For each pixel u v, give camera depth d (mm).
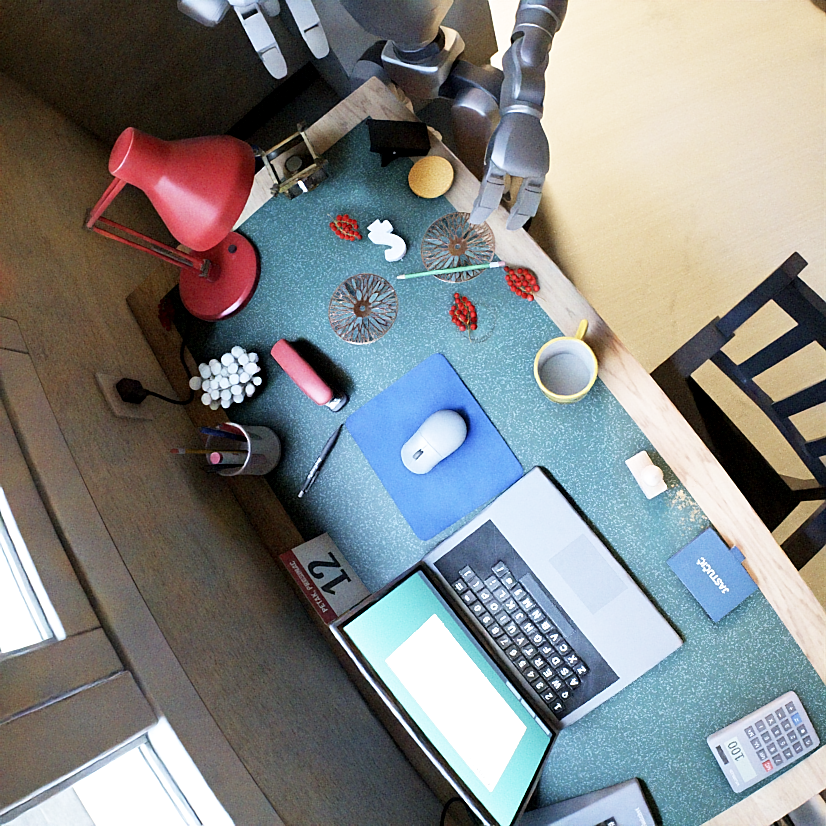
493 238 831
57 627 477
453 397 822
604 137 1544
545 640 743
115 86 1386
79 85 1309
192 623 631
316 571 790
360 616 642
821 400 733
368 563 836
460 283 839
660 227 1481
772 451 1352
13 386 612
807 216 1371
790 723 643
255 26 550
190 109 1626
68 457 628
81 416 698
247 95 1718
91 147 1376
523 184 715
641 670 705
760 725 650
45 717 396
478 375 819
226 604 711
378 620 657
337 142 920
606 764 715
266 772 557
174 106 1577
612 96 1548
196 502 810
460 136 994
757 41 1439
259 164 1536
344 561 841
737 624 691
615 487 754
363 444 851
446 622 736
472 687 678
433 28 771
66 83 1278
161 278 992
